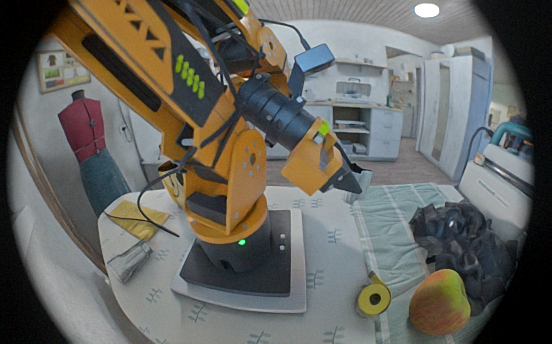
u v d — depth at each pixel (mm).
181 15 94
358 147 2315
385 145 2096
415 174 1783
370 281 143
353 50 1990
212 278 156
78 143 413
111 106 845
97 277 219
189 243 236
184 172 152
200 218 152
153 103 106
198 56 77
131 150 1162
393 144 2046
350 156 2353
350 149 2359
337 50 2075
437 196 231
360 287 141
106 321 74
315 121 171
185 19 101
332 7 1337
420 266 127
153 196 377
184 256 199
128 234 240
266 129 195
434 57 1246
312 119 183
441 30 747
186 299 143
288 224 231
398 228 203
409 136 3325
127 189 840
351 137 2750
